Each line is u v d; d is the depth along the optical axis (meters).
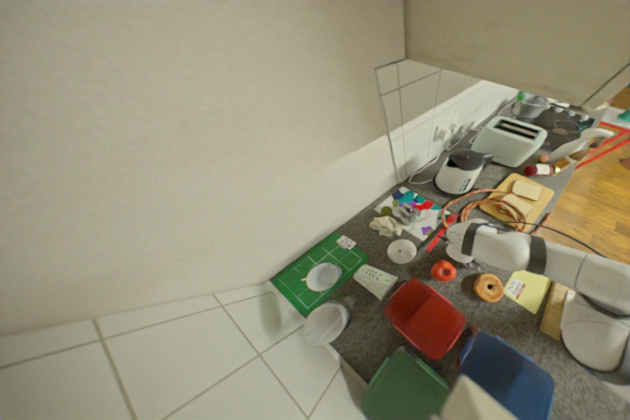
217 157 0.205
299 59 0.197
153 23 0.123
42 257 0.160
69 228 0.160
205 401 0.217
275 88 0.200
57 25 0.102
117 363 0.202
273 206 0.320
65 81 0.115
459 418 0.061
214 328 0.299
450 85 0.469
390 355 0.409
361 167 0.443
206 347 0.268
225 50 0.154
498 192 0.684
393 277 0.464
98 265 0.194
